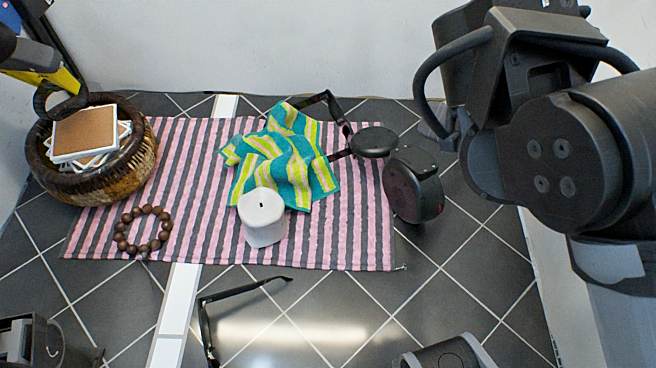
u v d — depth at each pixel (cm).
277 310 63.6
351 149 70.4
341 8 72.6
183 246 69.0
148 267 67.4
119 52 82.3
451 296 64.8
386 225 71.3
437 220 72.3
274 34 77.1
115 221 71.6
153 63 83.6
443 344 47.2
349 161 78.9
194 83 88.2
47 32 76.8
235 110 86.8
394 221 72.2
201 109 87.0
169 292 65.1
